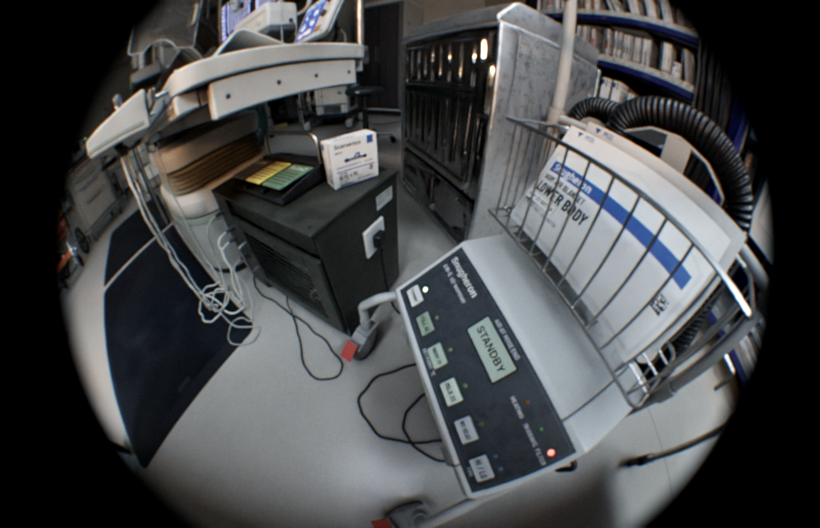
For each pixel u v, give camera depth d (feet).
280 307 2.563
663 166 0.495
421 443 1.555
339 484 1.234
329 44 1.203
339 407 1.785
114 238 3.457
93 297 1.761
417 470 1.388
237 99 0.881
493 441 0.730
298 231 1.355
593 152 0.744
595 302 0.662
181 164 1.749
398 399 1.886
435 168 3.299
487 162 2.241
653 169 0.539
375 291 2.438
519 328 0.949
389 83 10.111
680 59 1.356
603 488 0.910
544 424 0.663
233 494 0.860
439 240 3.573
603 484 0.946
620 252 0.595
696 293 0.377
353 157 1.667
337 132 8.666
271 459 1.280
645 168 0.549
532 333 0.924
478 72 1.849
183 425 1.188
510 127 2.057
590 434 0.549
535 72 1.707
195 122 0.996
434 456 1.486
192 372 1.667
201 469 0.911
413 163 3.959
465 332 1.086
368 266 2.132
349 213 1.623
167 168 1.677
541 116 2.092
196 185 2.049
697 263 0.351
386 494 1.207
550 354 0.841
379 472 1.360
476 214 2.665
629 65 2.055
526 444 0.652
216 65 0.646
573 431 0.581
